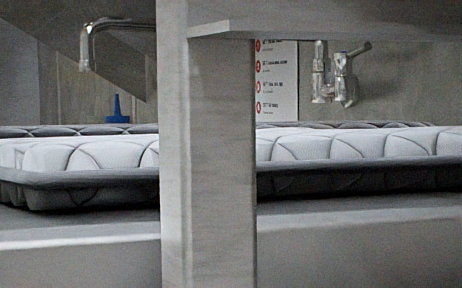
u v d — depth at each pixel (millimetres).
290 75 1896
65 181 435
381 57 1600
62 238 370
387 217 421
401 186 530
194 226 331
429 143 529
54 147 446
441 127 632
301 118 1875
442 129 592
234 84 329
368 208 456
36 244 365
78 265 371
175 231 337
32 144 463
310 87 1832
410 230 421
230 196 334
